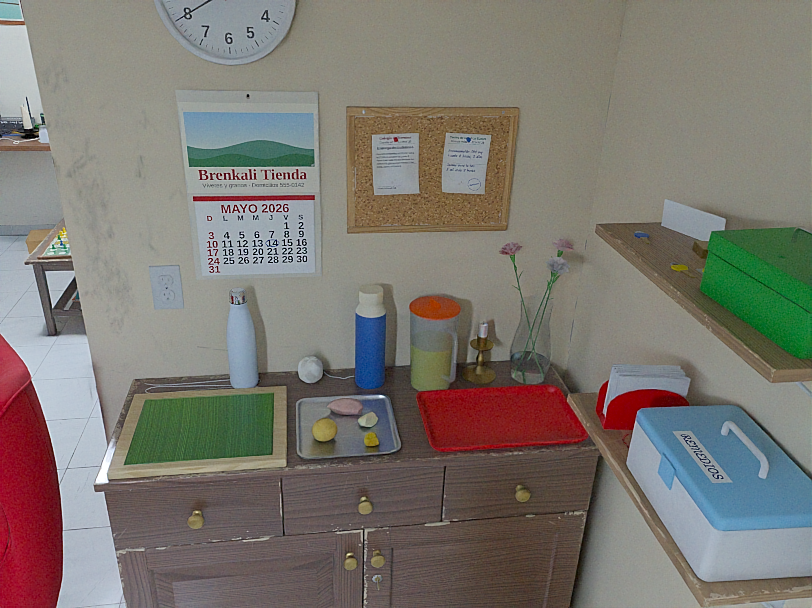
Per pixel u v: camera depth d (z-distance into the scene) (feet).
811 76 3.266
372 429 5.175
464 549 5.399
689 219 3.830
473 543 5.398
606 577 5.671
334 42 4.823
